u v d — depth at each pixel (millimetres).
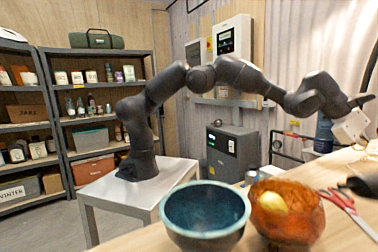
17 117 2149
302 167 780
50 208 2184
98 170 2453
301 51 1348
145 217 724
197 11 2244
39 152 2184
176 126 3301
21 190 2126
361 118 734
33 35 2260
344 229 471
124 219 1924
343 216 509
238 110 1892
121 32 2661
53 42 2337
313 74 699
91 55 2520
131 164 930
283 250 414
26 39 2047
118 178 966
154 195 799
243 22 1544
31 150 2147
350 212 510
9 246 1786
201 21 2239
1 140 2291
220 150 1921
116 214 2006
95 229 922
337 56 1178
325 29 1217
